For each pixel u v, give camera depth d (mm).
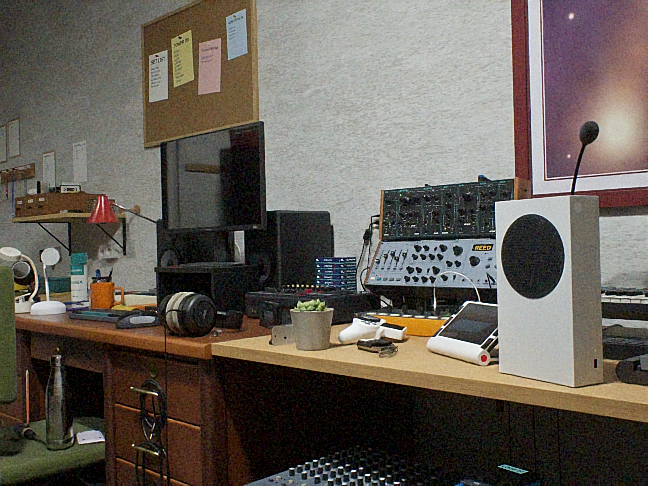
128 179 3349
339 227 2386
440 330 1366
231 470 1619
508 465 1213
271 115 2620
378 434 1824
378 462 1440
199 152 2293
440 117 2088
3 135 4385
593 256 1029
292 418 1756
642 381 1013
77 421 2252
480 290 1664
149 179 3219
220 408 1593
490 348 1207
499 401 1963
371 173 2281
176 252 2583
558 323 1029
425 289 1782
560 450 1842
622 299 1372
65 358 1962
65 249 3826
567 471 1829
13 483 1783
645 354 1077
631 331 1588
